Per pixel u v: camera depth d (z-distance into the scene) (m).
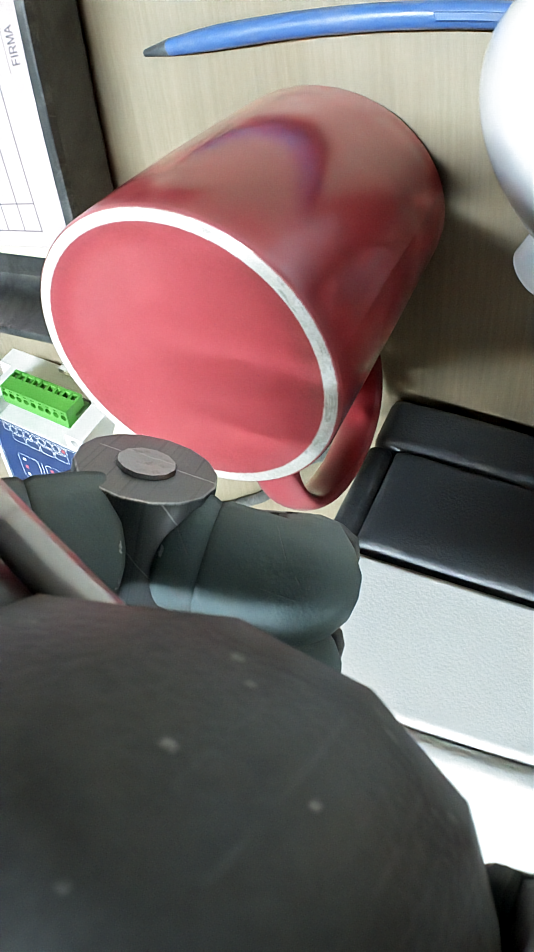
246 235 0.118
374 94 0.167
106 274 0.141
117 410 0.178
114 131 0.217
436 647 0.179
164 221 0.120
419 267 0.172
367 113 0.161
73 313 0.156
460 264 0.200
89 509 0.067
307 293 0.122
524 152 0.108
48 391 0.325
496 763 0.154
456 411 0.248
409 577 0.195
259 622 0.072
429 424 0.235
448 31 0.140
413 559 0.200
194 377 0.154
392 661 0.178
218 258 0.123
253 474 0.169
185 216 0.117
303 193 0.131
